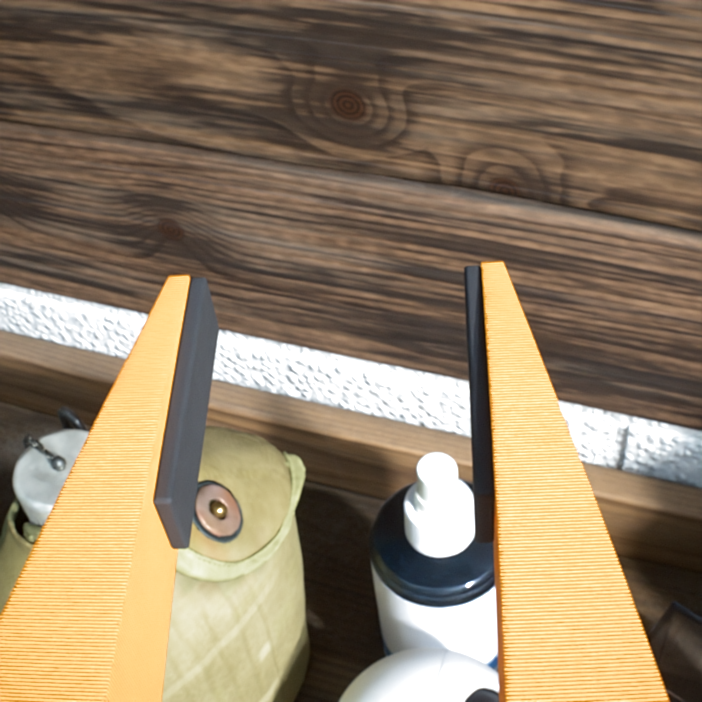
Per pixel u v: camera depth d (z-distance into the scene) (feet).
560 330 1.609
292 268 1.714
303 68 1.420
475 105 1.370
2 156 1.754
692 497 1.714
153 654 0.371
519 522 0.349
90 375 2.006
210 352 0.451
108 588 0.345
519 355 0.400
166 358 0.416
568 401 1.719
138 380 0.409
